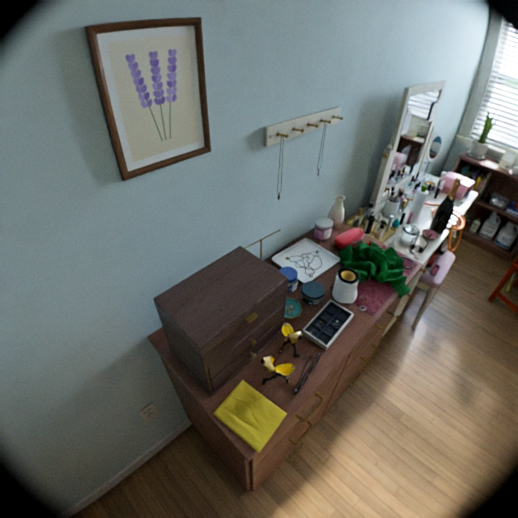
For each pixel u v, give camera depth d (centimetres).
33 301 60.9
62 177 54.1
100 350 82.0
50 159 50.9
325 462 135.4
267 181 99.3
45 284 61.3
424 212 168.8
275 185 103.5
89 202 60.4
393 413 153.3
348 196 151.6
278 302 81.6
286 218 119.2
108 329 80.6
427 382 166.5
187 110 65.6
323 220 128.5
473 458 131.9
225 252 101.6
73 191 56.9
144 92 56.7
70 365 76.4
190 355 72.2
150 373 104.2
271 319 83.1
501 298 204.5
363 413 153.8
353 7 86.4
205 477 129.6
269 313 80.6
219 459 136.1
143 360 98.0
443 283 229.6
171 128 65.0
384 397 160.4
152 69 55.4
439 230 150.1
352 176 143.7
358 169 144.8
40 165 50.1
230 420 72.5
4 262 52.8
